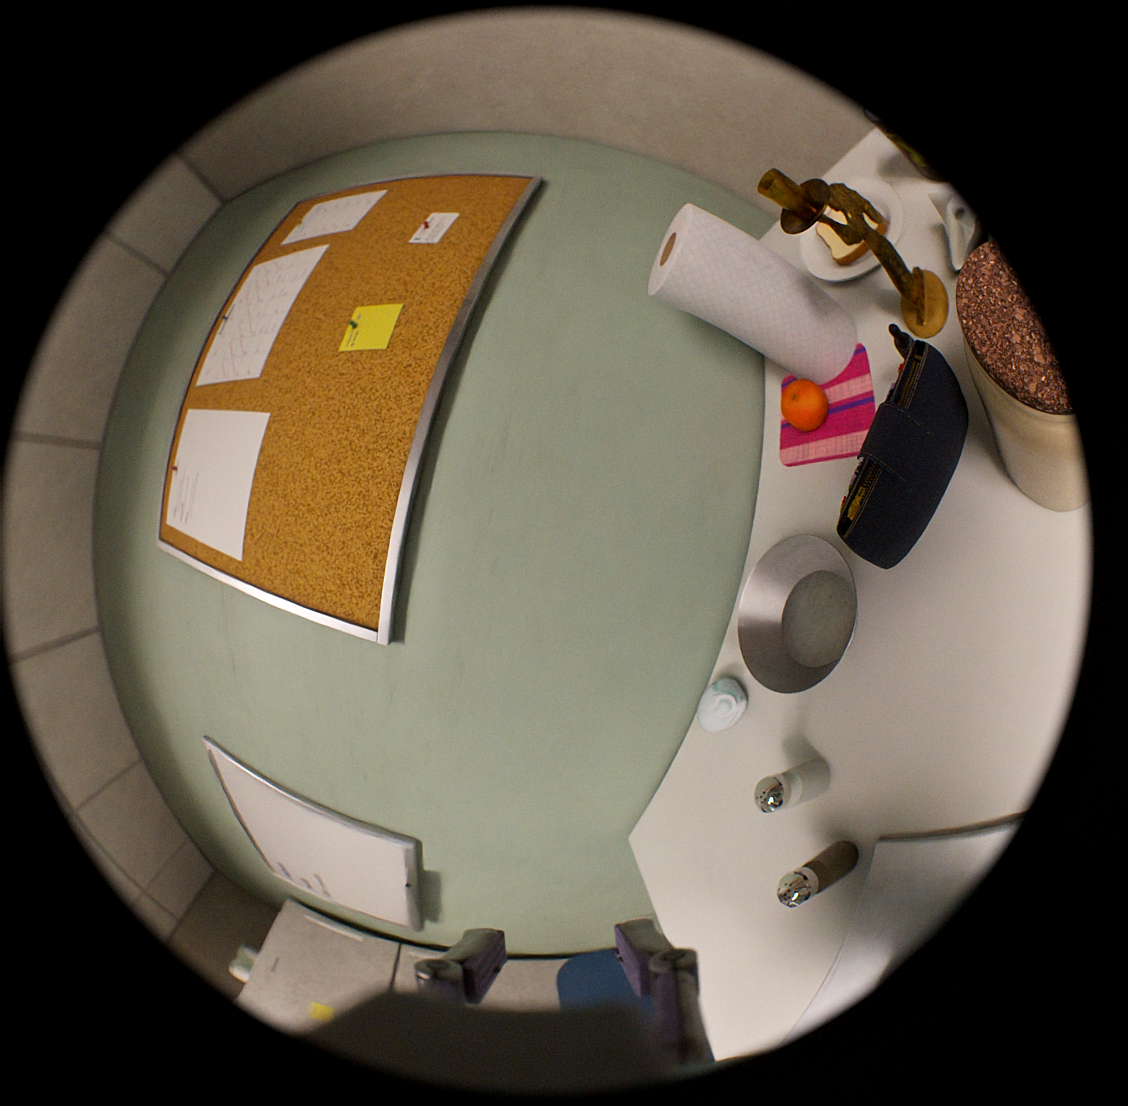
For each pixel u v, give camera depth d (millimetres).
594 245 318
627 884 439
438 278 297
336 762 356
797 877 80
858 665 167
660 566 366
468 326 320
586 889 429
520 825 390
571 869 414
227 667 326
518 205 283
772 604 285
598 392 341
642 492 356
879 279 103
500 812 384
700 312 234
